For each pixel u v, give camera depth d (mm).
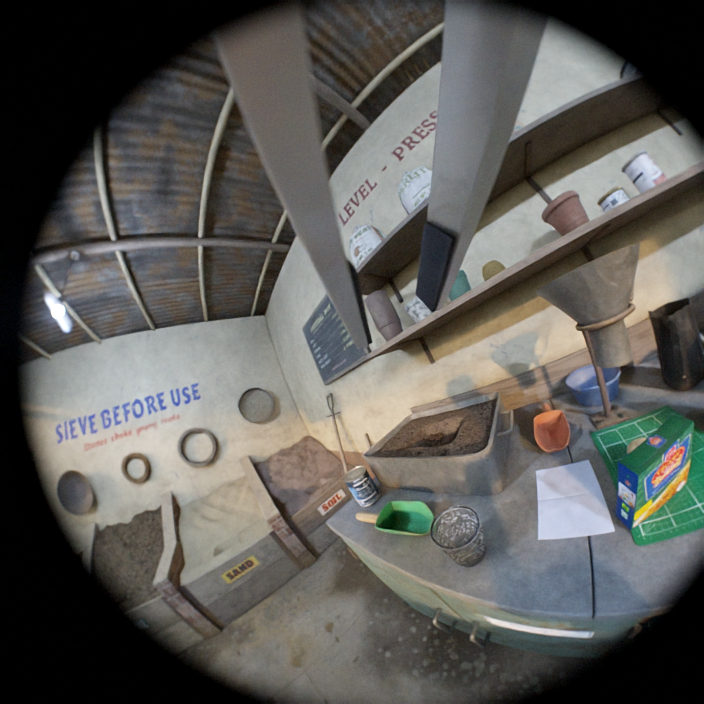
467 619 157
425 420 744
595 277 149
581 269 156
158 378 1028
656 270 233
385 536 317
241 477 1319
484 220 566
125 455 534
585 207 332
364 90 445
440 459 370
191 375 1326
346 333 1148
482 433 423
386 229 834
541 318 543
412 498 431
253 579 504
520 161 333
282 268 1651
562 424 360
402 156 654
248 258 1363
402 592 307
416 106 493
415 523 329
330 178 981
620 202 193
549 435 382
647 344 293
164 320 1157
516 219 497
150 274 705
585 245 358
